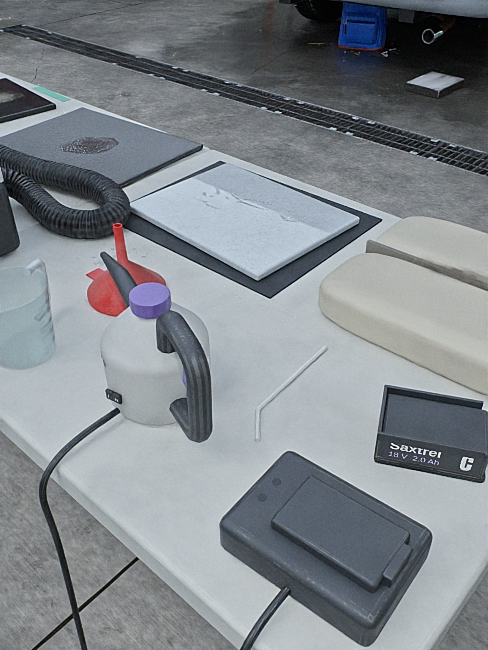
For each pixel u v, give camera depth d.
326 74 4.266
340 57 4.572
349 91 3.990
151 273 0.974
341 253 1.068
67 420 0.773
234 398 0.800
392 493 0.684
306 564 0.564
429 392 0.731
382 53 4.630
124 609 1.353
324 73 4.283
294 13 5.670
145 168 1.314
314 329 0.908
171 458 0.725
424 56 4.576
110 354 0.723
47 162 1.243
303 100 3.870
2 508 1.558
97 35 5.143
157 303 0.703
